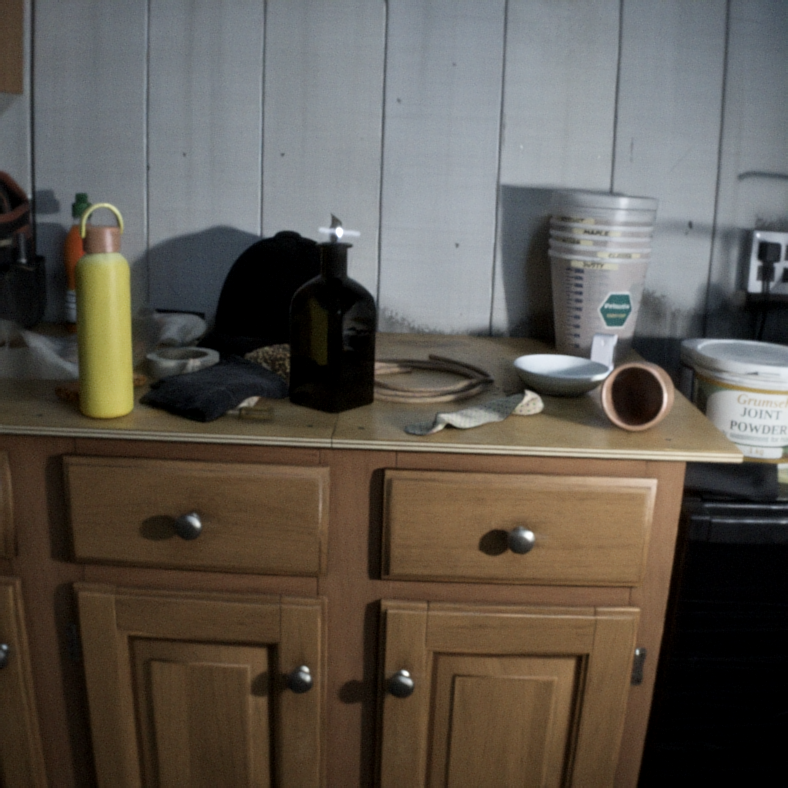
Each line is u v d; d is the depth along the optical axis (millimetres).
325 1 1514
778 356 1271
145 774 1192
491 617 1106
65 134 1580
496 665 1132
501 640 1114
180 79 1553
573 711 1152
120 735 1164
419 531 1079
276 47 1536
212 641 1137
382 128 1576
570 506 1067
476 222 1606
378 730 1158
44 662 1161
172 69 1548
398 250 1622
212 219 1615
